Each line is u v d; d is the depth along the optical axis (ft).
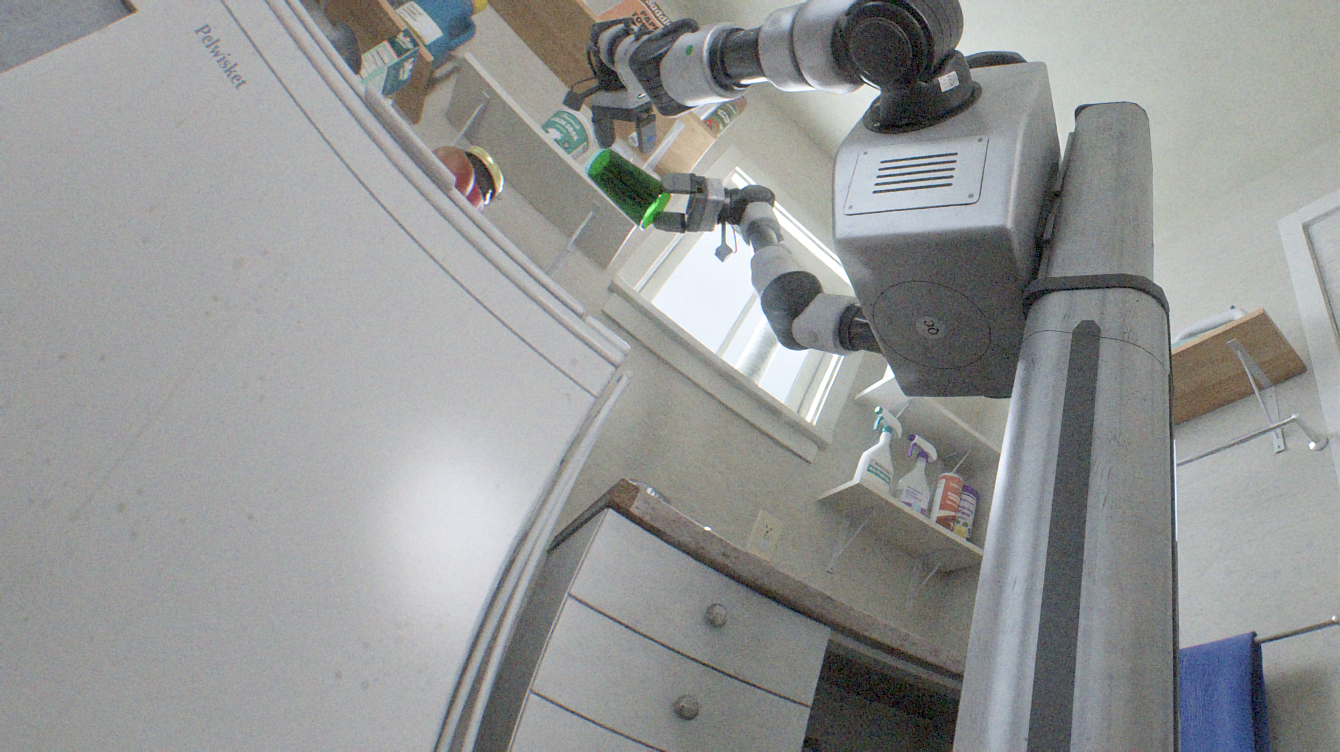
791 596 2.744
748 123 5.964
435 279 1.292
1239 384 4.979
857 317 2.834
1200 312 6.121
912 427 6.069
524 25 3.734
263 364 0.698
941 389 2.114
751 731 2.276
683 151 4.646
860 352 6.082
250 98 0.705
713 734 2.121
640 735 1.849
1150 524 1.127
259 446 0.635
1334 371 4.633
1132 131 2.312
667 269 4.942
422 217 1.288
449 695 0.889
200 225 0.546
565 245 3.820
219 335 0.577
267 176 0.769
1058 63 6.168
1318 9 5.701
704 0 5.557
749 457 4.601
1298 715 3.177
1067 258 1.762
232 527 0.497
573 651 1.797
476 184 1.723
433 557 1.026
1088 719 0.844
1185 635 3.974
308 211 0.904
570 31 3.836
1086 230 1.851
